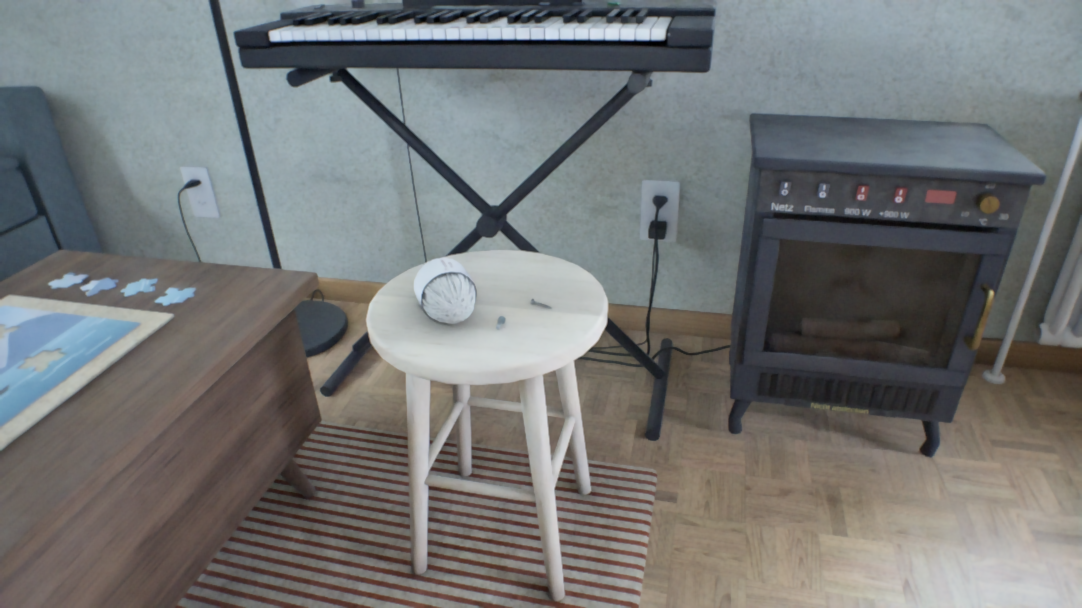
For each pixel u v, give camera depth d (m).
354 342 1.699
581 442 1.146
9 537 0.605
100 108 1.773
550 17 1.148
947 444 1.303
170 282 1.051
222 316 0.953
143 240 1.970
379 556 1.113
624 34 1.021
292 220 1.805
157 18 1.602
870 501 1.186
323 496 1.235
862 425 1.363
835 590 1.031
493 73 1.479
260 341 0.995
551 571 1.001
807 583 1.045
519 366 0.799
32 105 1.716
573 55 1.048
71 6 1.640
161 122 1.749
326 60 1.147
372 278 1.837
